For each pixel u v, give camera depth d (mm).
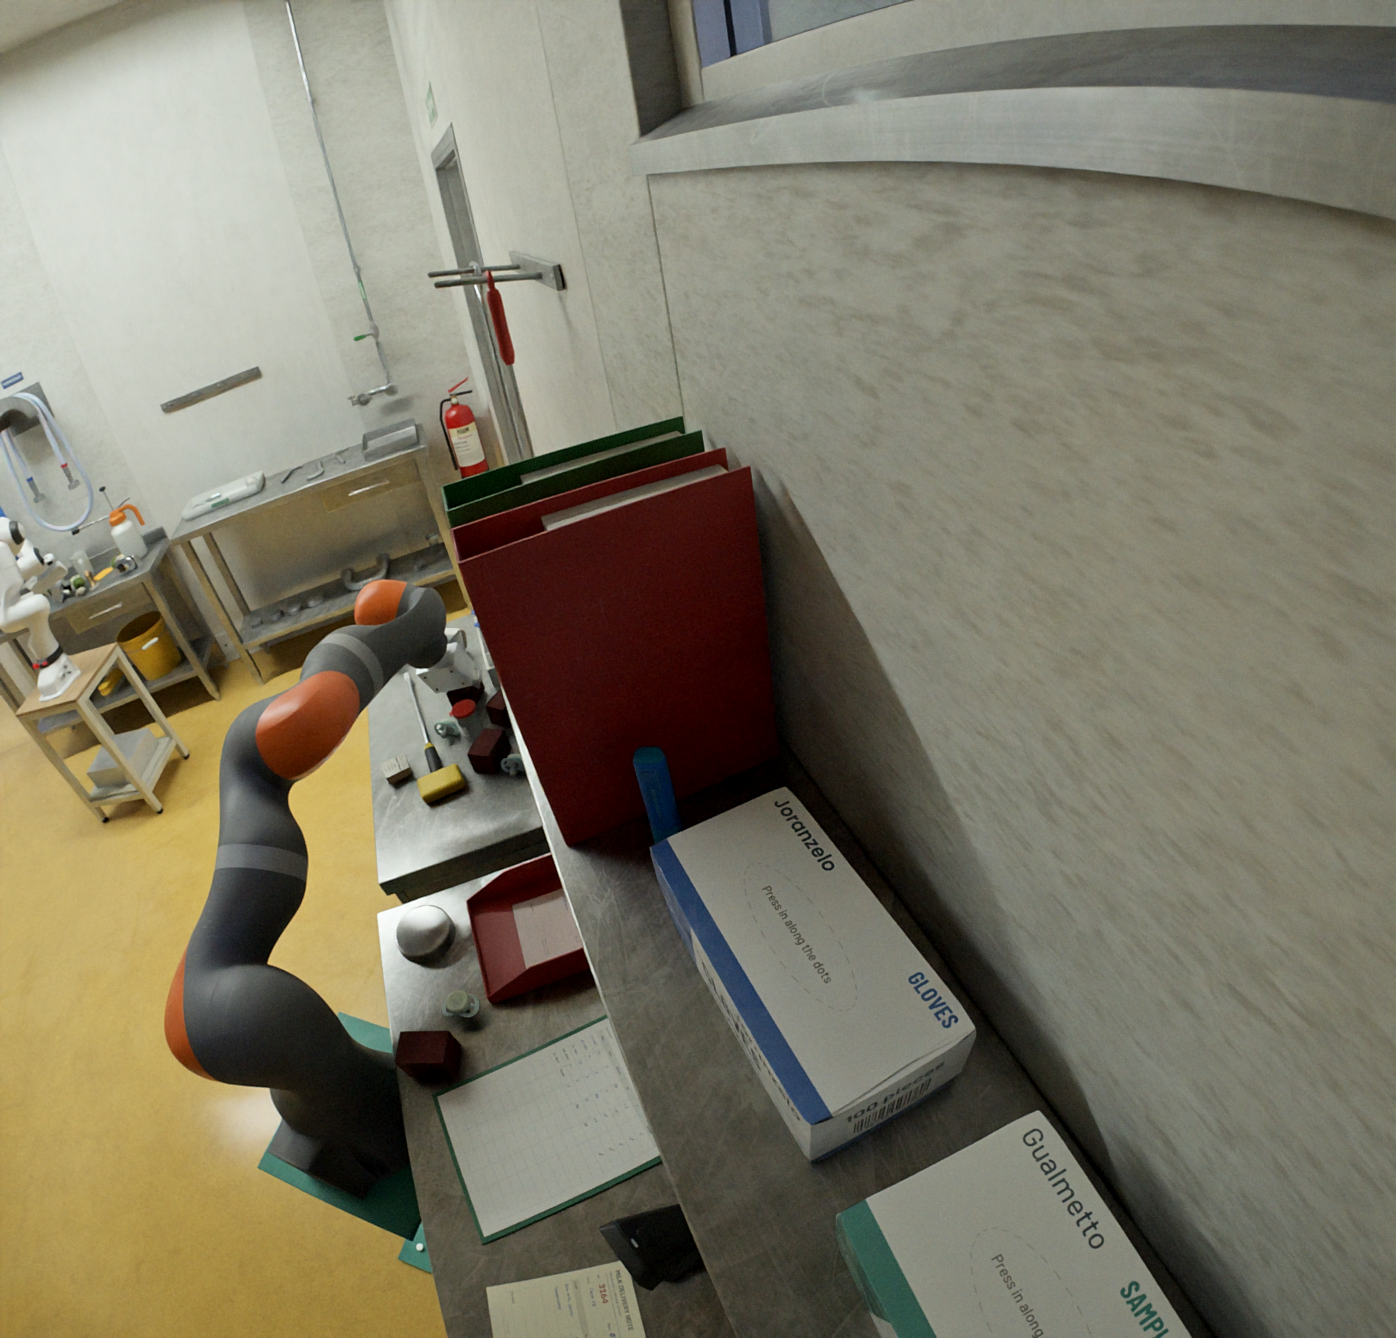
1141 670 258
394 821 1335
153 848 2567
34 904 2358
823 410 431
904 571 410
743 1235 385
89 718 2375
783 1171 415
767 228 405
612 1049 920
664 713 622
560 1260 704
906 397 346
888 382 356
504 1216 747
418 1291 1321
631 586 542
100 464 2844
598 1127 834
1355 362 140
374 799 1388
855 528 447
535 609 517
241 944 853
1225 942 246
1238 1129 251
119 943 2190
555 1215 749
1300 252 142
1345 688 173
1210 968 257
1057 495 272
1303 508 171
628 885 617
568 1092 876
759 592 597
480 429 3563
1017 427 280
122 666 2648
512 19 743
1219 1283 272
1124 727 277
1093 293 216
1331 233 131
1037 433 270
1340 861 186
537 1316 650
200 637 3446
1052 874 358
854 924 461
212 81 2189
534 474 608
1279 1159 227
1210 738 233
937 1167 332
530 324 1392
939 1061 390
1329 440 156
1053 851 352
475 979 1030
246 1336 1197
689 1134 443
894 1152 414
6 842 2673
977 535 333
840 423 417
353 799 2676
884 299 330
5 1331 1088
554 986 1010
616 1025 515
